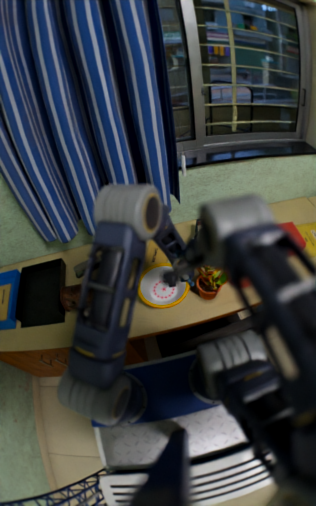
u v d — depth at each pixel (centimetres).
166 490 6.9
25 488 50.8
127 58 52.4
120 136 71.4
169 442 27.3
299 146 106.4
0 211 97.1
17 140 60.2
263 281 15.7
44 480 72.5
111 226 38.0
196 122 98.5
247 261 17.8
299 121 103.4
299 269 96.3
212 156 102.7
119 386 35.0
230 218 22.2
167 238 57.1
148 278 102.9
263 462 13.5
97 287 37.4
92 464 96.2
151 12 47.3
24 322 96.6
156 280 104.3
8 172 70.0
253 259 17.4
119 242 36.7
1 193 90.4
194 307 93.7
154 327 90.2
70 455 100.6
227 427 42.6
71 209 98.4
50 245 121.0
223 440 40.1
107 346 34.1
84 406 32.4
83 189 80.3
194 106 92.1
